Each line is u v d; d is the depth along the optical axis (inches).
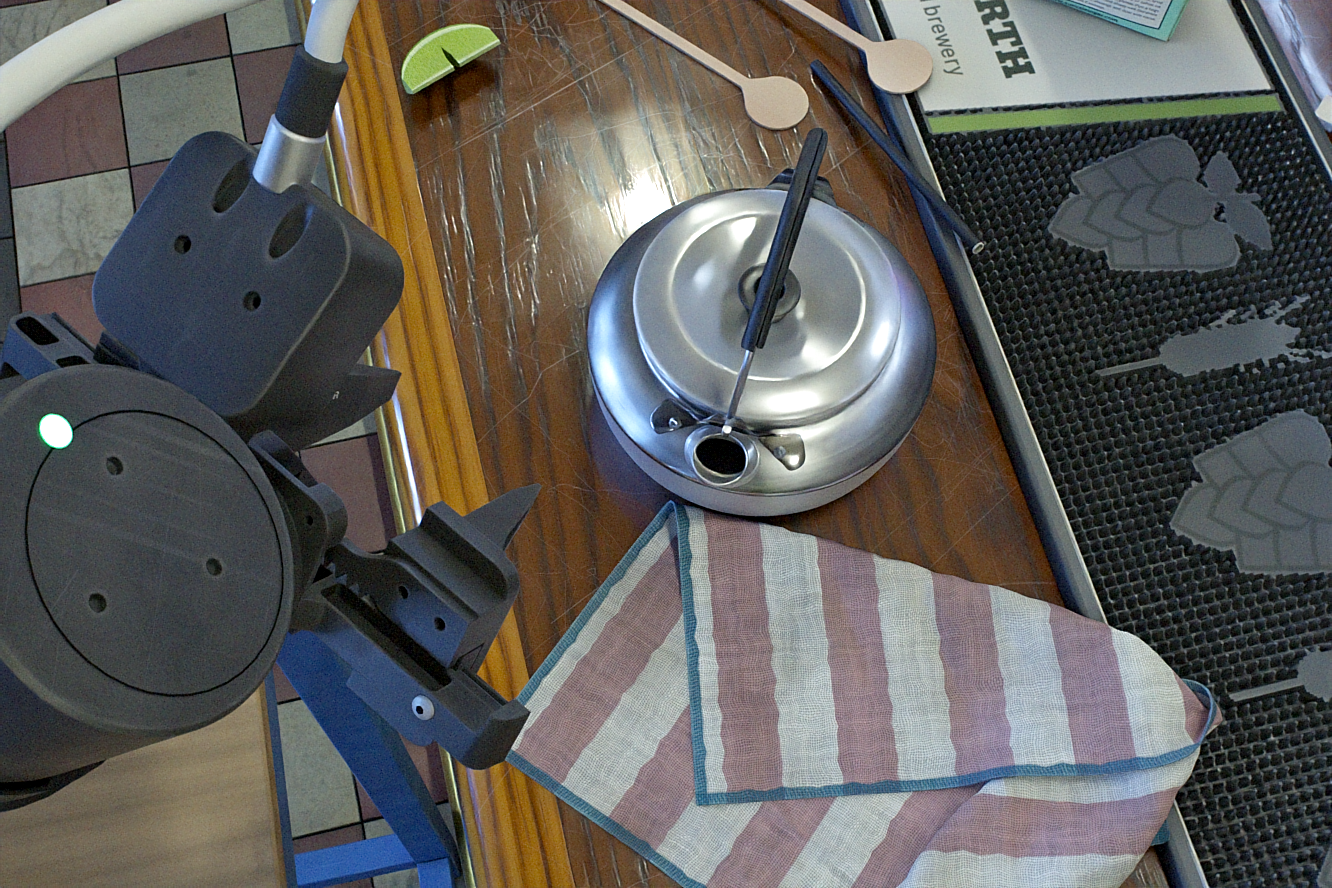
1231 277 27.48
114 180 76.29
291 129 11.19
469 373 26.43
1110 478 25.50
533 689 24.05
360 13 29.67
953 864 22.84
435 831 53.46
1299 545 25.02
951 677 24.29
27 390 9.11
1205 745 23.57
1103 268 27.36
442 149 28.39
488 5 29.86
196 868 23.08
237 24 80.68
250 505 10.24
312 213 11.37
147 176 76.46
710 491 24.00
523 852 23.04
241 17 80.88
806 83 29.30
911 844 23.22
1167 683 23.20
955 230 27.00
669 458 23.85
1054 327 26.66
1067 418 26.13
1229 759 23.74
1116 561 24.95
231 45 80.11
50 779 10.26
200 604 9.67
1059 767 23.17
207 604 9.72
